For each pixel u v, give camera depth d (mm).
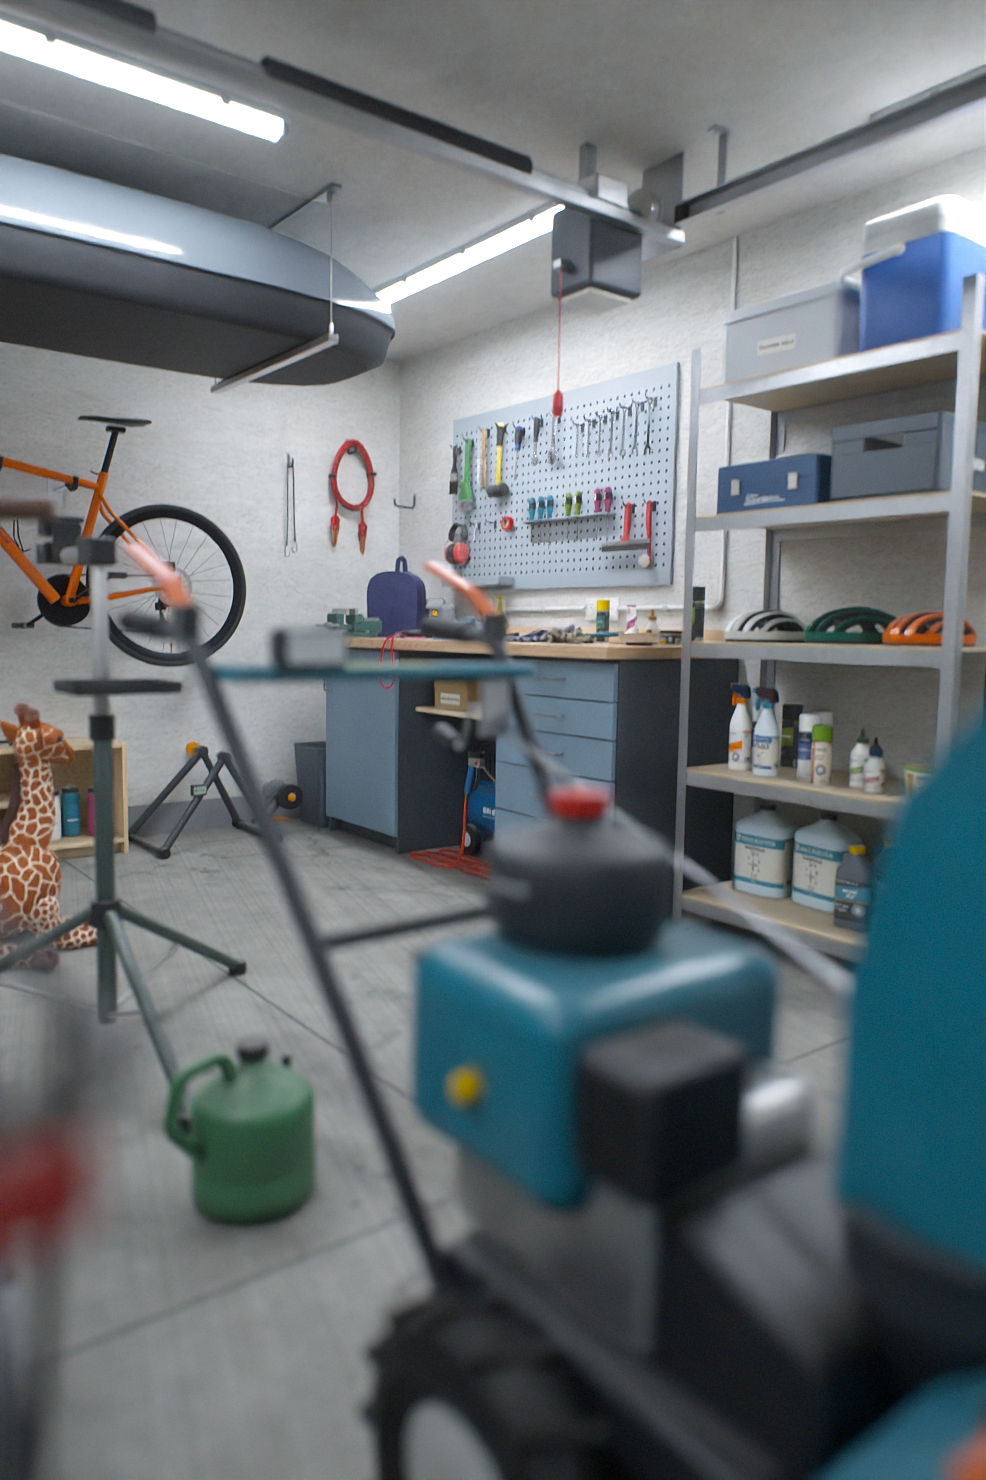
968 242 2512
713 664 3434
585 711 3266
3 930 516
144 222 2836
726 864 3569
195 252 2923
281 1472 1136
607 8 2192
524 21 2244
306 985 2676
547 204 3204
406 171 2992
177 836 4141
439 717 4316
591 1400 893
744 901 3133
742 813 3537
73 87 2553
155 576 1359
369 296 3355
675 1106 831
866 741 2838
